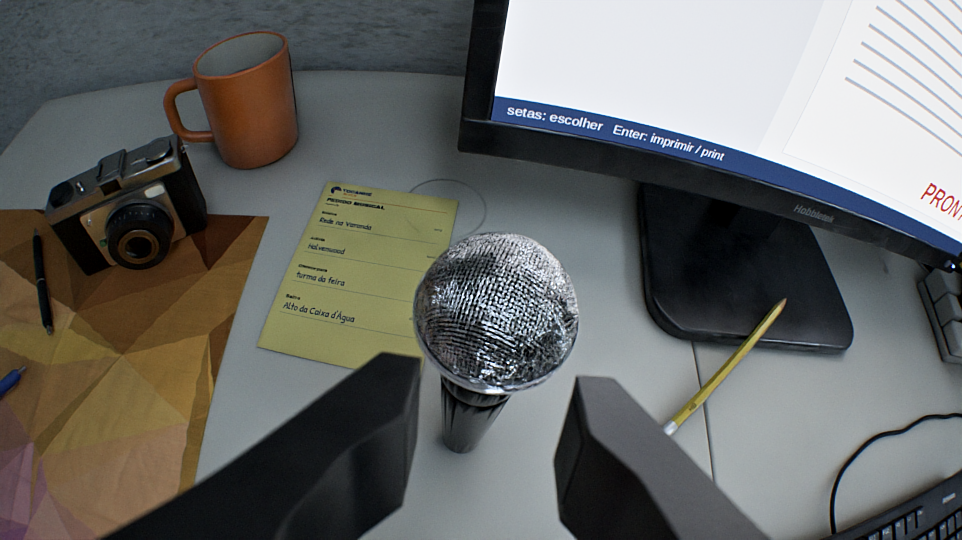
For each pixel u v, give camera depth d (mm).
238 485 57
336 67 470
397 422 78
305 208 335
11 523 159
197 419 235
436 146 388
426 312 128
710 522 58
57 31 356
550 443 254
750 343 283
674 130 236
